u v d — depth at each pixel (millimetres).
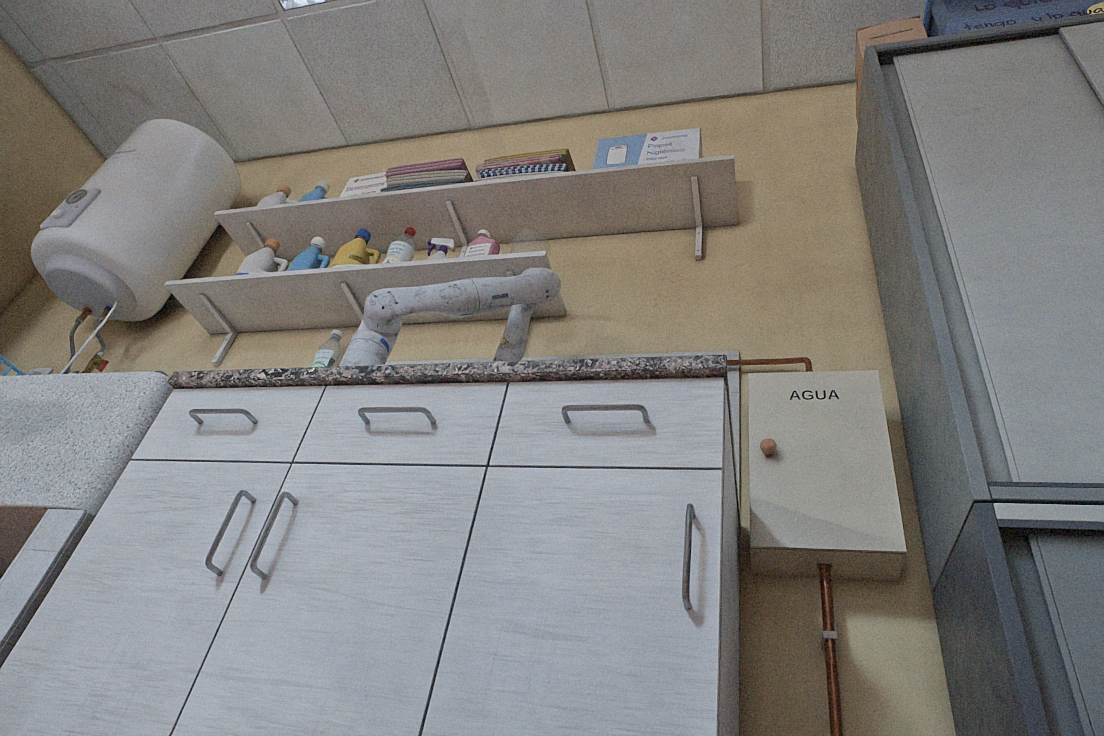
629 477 1025
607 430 1088
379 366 1271
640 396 1115
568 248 2297
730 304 1975
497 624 928
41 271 2386
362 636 961
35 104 3057
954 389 1182
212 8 2672
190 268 2772
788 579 1448
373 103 2903
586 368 1152
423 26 2604
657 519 972
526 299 1774
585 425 1104
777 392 1580
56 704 1004
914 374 1445
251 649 988
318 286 2159
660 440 1053
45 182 3089
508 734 836
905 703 1255
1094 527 989
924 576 1387
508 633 916
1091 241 1341
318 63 2793
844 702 1279
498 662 895
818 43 2430
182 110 3077
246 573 1073
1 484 1318
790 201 2193
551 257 2288
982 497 1054
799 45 2446
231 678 966
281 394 1314
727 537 1050
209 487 1206
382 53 2717
